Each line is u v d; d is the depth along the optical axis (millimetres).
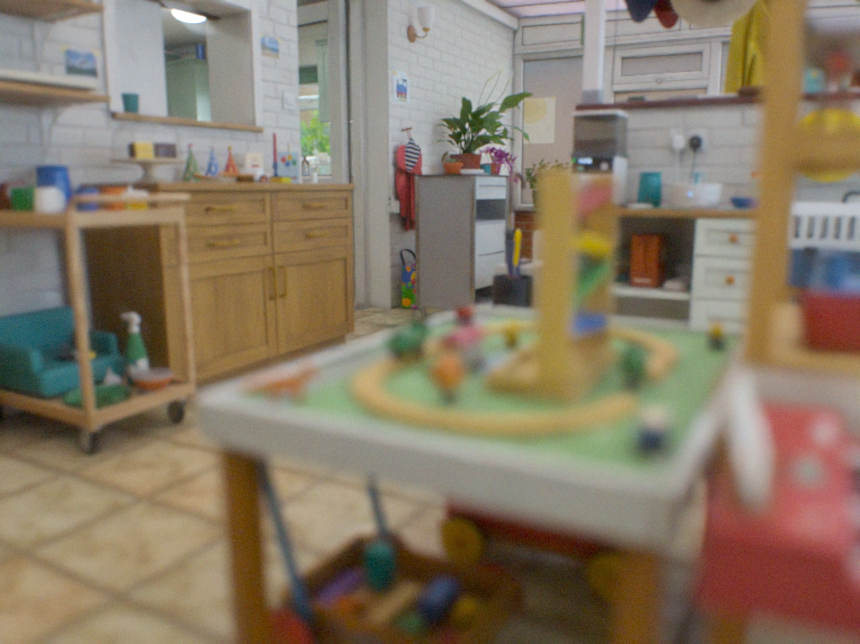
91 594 1360
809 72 2530
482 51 5574
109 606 1320
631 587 728
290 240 3085
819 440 778
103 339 2446
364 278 4729
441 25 4951
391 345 1204
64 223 1914
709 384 1099
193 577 1427
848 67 1043
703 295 2437
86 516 1692
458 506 1490
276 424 911
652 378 1111
